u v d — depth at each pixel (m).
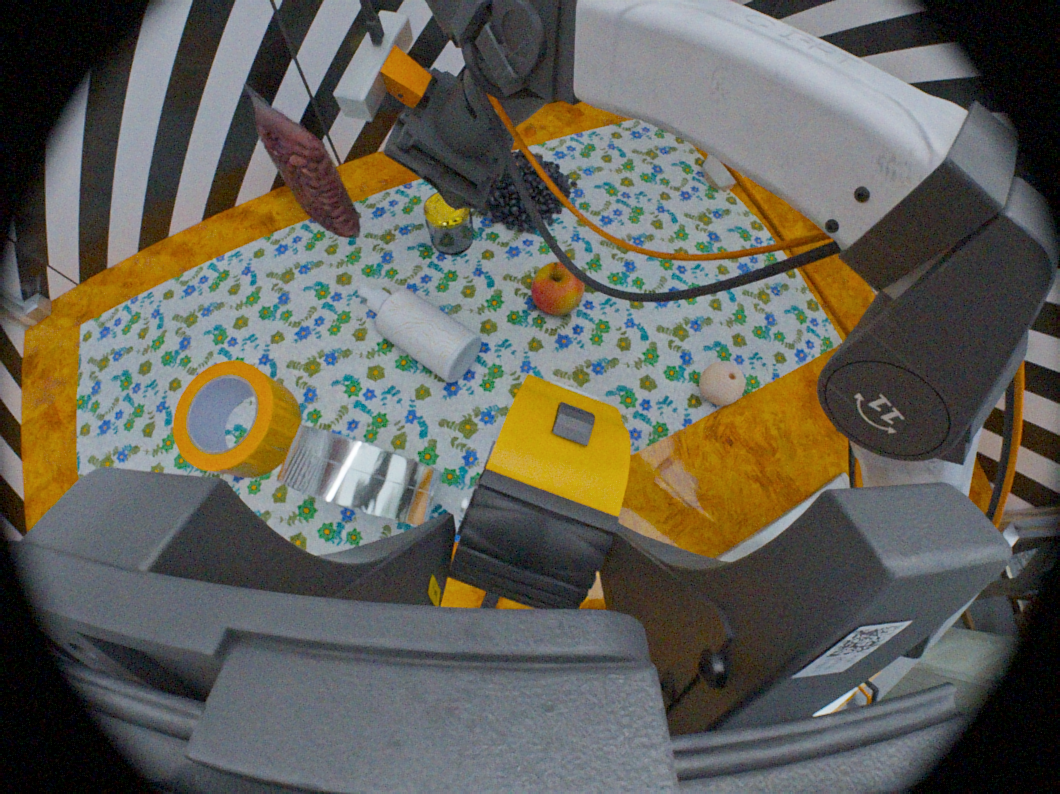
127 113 0.331
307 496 0.392
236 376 0.368
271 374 0.432
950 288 0.102
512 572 0.117
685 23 0.132
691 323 0.480
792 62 0.116
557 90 0.193
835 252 0.179
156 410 0.408
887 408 0.149
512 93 0.226
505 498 0.114
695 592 0.063
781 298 0.504
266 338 0.446
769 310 0.496
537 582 0.117
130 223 0.439
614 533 0.114
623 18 0.142
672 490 0.419
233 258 0.479
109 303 0.453
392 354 0.445
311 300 0.464
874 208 0.121
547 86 0.194
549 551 0.115
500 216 0.500
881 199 0.117
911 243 0.108
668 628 0.073
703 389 0.429
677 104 0.158
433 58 0.460
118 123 0.333
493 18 0.178
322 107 0.452
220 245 0.488
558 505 0.115
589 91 0.179
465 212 0.442
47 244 0.385
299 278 0.473
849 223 0.133
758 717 0.052
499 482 0.115
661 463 0.428
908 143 0.101
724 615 0.054
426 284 0.477
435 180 0.332
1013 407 0.163
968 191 0.082
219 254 0.484
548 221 0.513
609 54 0.158
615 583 0.112
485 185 0.339
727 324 0.485
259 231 0.498
